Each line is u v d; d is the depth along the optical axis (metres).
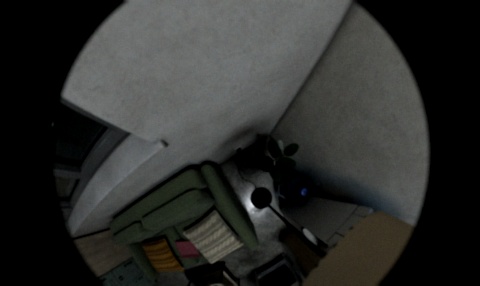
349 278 0.061
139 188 0.571
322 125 0.627
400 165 0.216
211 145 0.697
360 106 0.336
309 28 0.204
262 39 0.212
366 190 0.454
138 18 0.059
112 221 0.568
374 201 0.401
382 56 0.132
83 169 0.225
